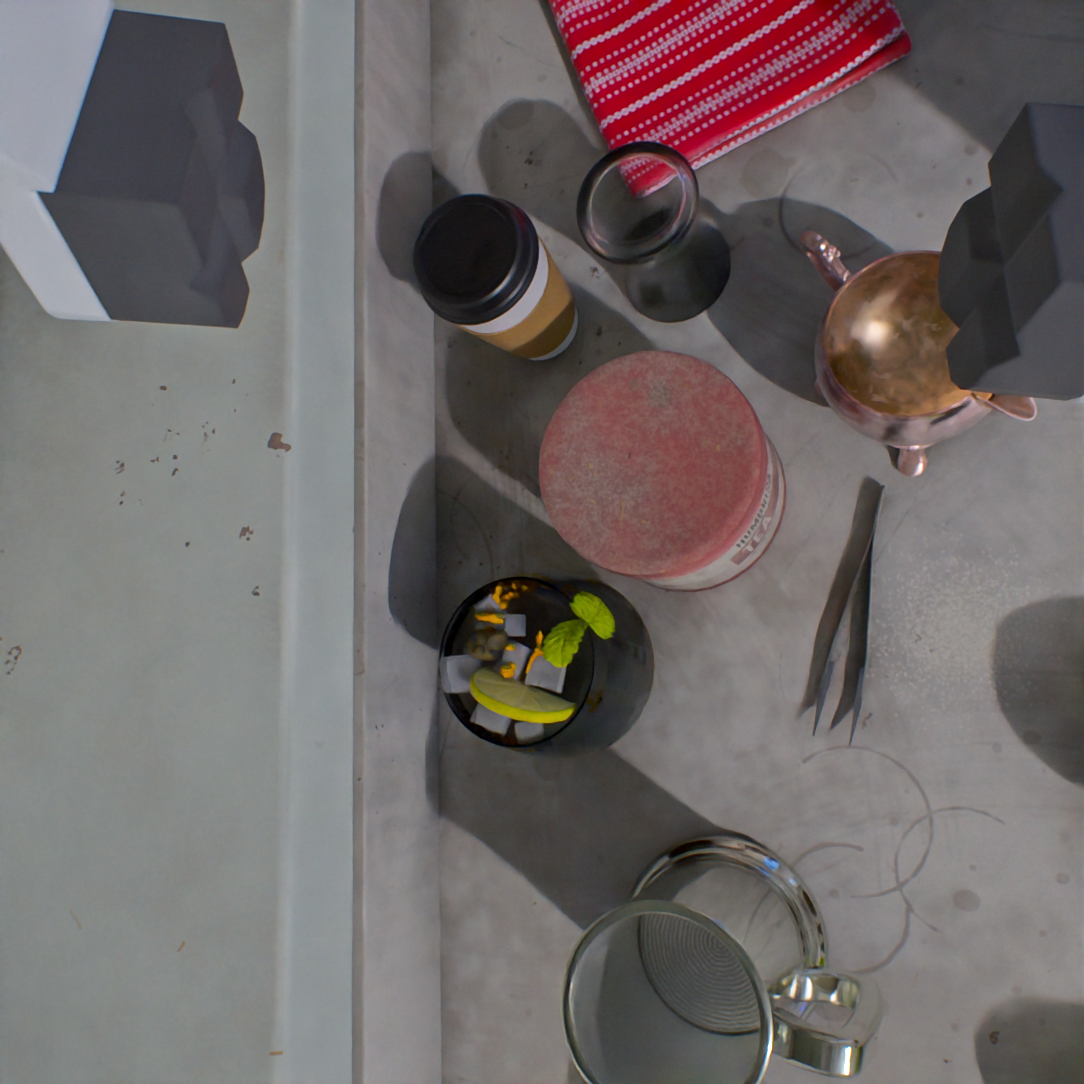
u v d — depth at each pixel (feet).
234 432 0.486
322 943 0.462
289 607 0.463
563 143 1.949
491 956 1.769
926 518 1.618
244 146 0.273
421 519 1.867
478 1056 1.752
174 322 0.263
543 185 1.951
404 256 1.892
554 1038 1.710
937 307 1.586
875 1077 1.530
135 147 0.226
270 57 0.511
